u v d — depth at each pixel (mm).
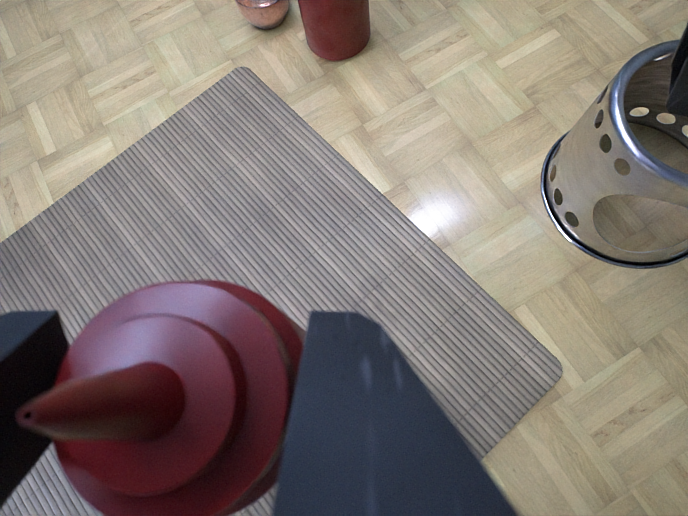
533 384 294
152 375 78
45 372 99
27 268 352
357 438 69
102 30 430
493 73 379
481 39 391
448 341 308
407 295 320
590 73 371
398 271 327
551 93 368
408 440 68
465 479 62
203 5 430
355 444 68
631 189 260
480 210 340
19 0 453
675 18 382
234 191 359
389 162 359
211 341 87
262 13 386
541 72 375
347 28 363
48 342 100
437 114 370
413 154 360
